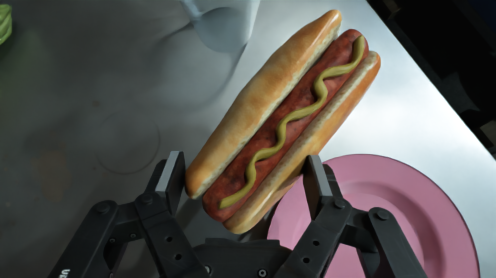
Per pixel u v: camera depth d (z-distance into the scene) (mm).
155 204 127
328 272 232
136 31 282
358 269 233
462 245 226
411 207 238
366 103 268
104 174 252
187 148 258
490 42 834
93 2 289
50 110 264
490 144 962
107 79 271
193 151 257
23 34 280
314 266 99
